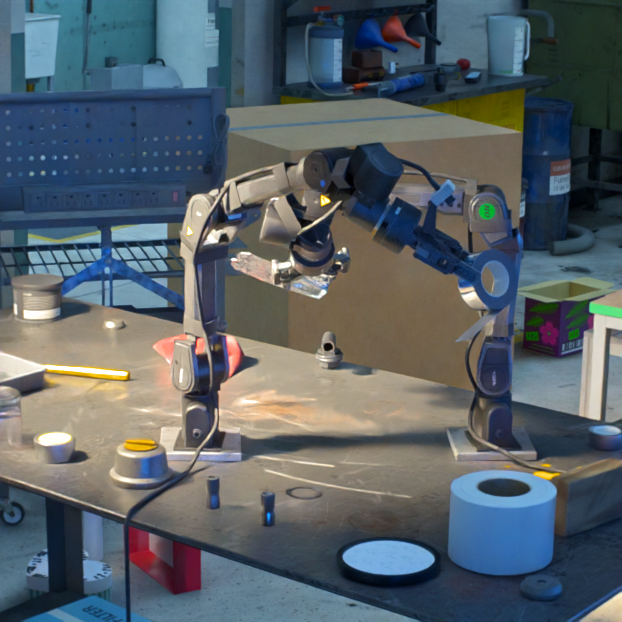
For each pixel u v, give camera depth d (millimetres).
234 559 2595
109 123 4867
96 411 3219
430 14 8003
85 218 4813
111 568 4688
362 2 7704
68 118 4718
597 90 8495
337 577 2509
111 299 4863
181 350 2962
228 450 2985
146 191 4757
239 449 2991
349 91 7057
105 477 2886
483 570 2526
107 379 3408
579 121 8591
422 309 6026
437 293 6043
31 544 4834
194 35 11634
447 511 2766
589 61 8490
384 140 5841
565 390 6302
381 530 2685
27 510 5081
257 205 2847
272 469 2940
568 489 2642
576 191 9501
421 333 6047
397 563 2514
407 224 2635
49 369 3430
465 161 5977
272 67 7292
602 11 8391
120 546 4838
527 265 8171
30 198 4680
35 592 4389
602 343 4435
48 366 3431
